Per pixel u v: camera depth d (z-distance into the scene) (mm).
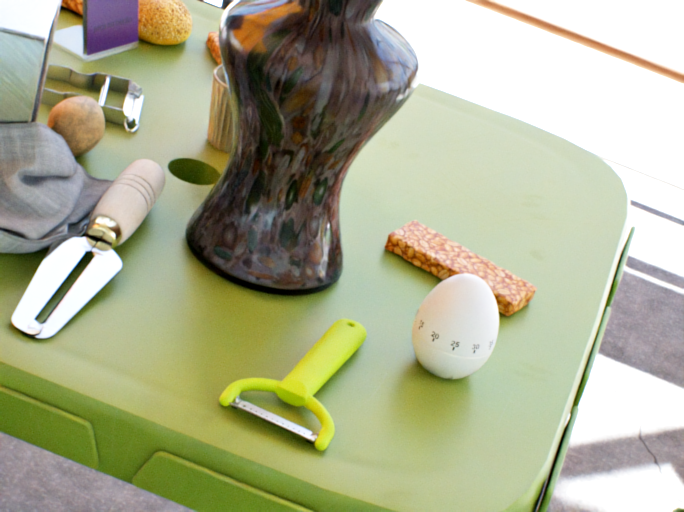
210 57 1636
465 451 1188
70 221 1279
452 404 1233
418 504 1121
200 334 1225
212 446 1119
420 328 1244
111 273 1243
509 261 1442
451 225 1470
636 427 2665
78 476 2208
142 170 1330
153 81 1558
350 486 1118
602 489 2496
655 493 2523
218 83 1449
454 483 1152
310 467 1125
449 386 1253
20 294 1207
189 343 1211
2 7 1249
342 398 1203
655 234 3273
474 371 1256
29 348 1155
